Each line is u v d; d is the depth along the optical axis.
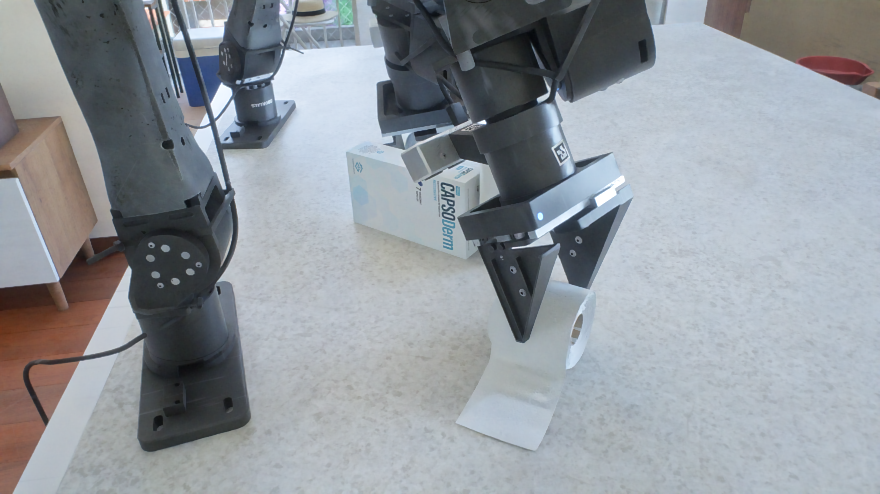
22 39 2.051
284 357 0.525
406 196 0.652
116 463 0.437
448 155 0.473
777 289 0.582
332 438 0.449
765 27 4.320
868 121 0.924
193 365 0.505
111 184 0.415
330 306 0.584
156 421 0.461
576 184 0.426
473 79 0.416
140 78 0.391
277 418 0.467
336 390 0.490
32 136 2.022
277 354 0.529
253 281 0.623
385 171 0.654
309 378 0.503
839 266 0.610
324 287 0.610
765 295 0.574
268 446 0.445
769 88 1.065
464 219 0.447
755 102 1.009
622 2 0.391
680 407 0.463
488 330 0.499
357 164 0.673
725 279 0.598
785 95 1.033
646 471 0.416
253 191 0.796
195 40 3.754
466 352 0.523
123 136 0.401
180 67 3.825
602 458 0.426
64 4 0.360
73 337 2.026
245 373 0.510
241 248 0.678
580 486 0.408
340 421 0.463
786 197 0.733
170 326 0.468
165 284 0.446
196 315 0.480
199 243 0.440
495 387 0.485
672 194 0.749
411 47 0.599
